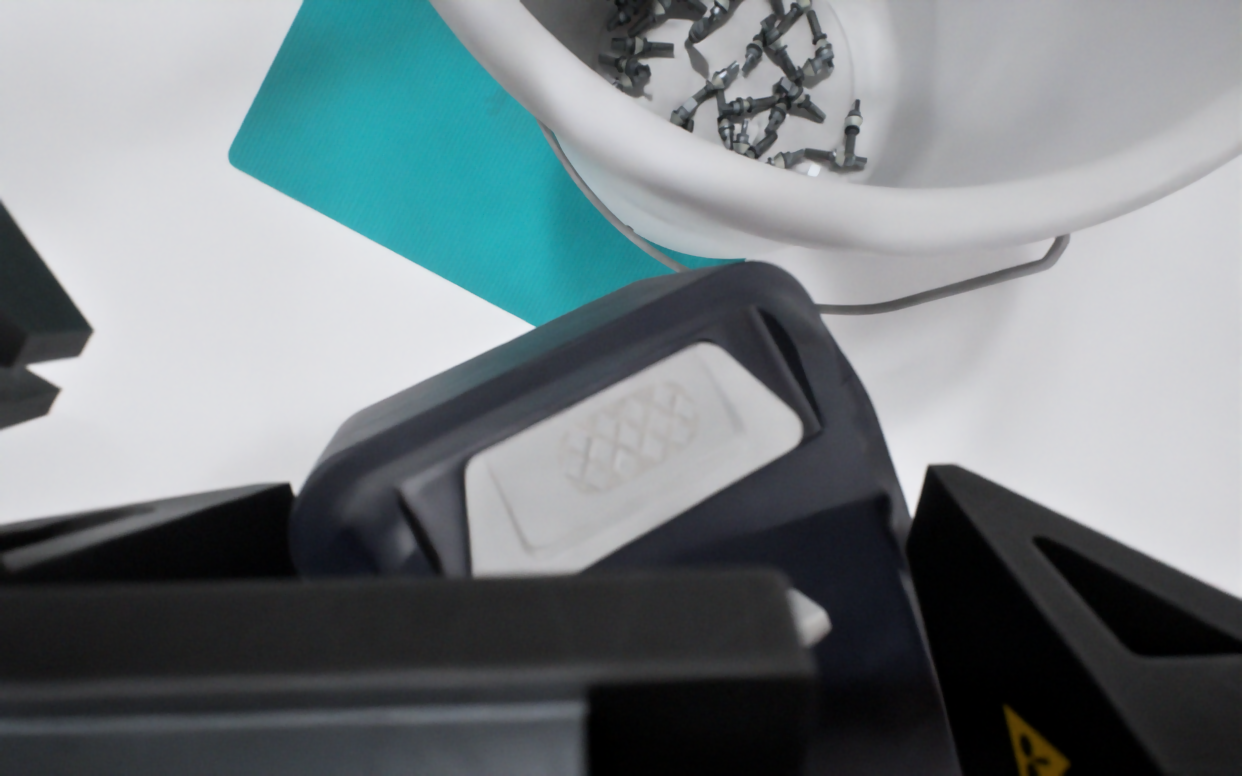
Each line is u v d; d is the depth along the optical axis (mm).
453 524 73
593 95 155
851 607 86
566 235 430
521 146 426
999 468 454
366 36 418
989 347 448
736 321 83
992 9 333
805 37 423
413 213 426
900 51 416
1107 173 161
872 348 445
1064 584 71
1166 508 460
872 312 217
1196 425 457
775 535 81
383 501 70
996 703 77
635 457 78
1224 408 457
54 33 413
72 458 429
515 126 425
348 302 430
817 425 83
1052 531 79
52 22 413
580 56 422
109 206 421
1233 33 187
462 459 74
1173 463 458
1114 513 459
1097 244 447
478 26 154
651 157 157
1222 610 67
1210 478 460
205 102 419
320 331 430
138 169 420
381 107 421
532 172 427
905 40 409
